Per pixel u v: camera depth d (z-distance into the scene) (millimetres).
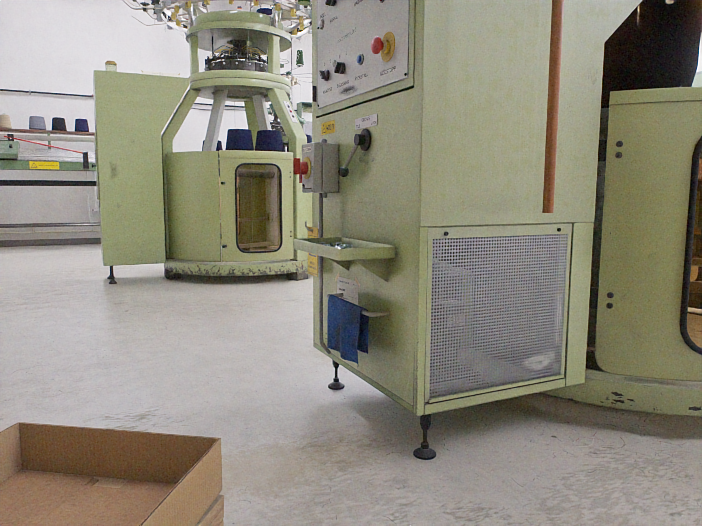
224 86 4228
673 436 1585
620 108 1515
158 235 4237
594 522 1170
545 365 1543
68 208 7158
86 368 2175
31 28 6768
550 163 1186
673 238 1503
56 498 967
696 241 6107
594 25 1476
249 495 1269
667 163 1487
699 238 6075
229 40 4560
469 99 1331
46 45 6855
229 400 1847
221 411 1754
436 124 1299
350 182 1645
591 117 1508
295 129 4240
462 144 1336
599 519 1181
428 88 1279
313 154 1672
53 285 4087
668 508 1223
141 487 1004
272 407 1788
